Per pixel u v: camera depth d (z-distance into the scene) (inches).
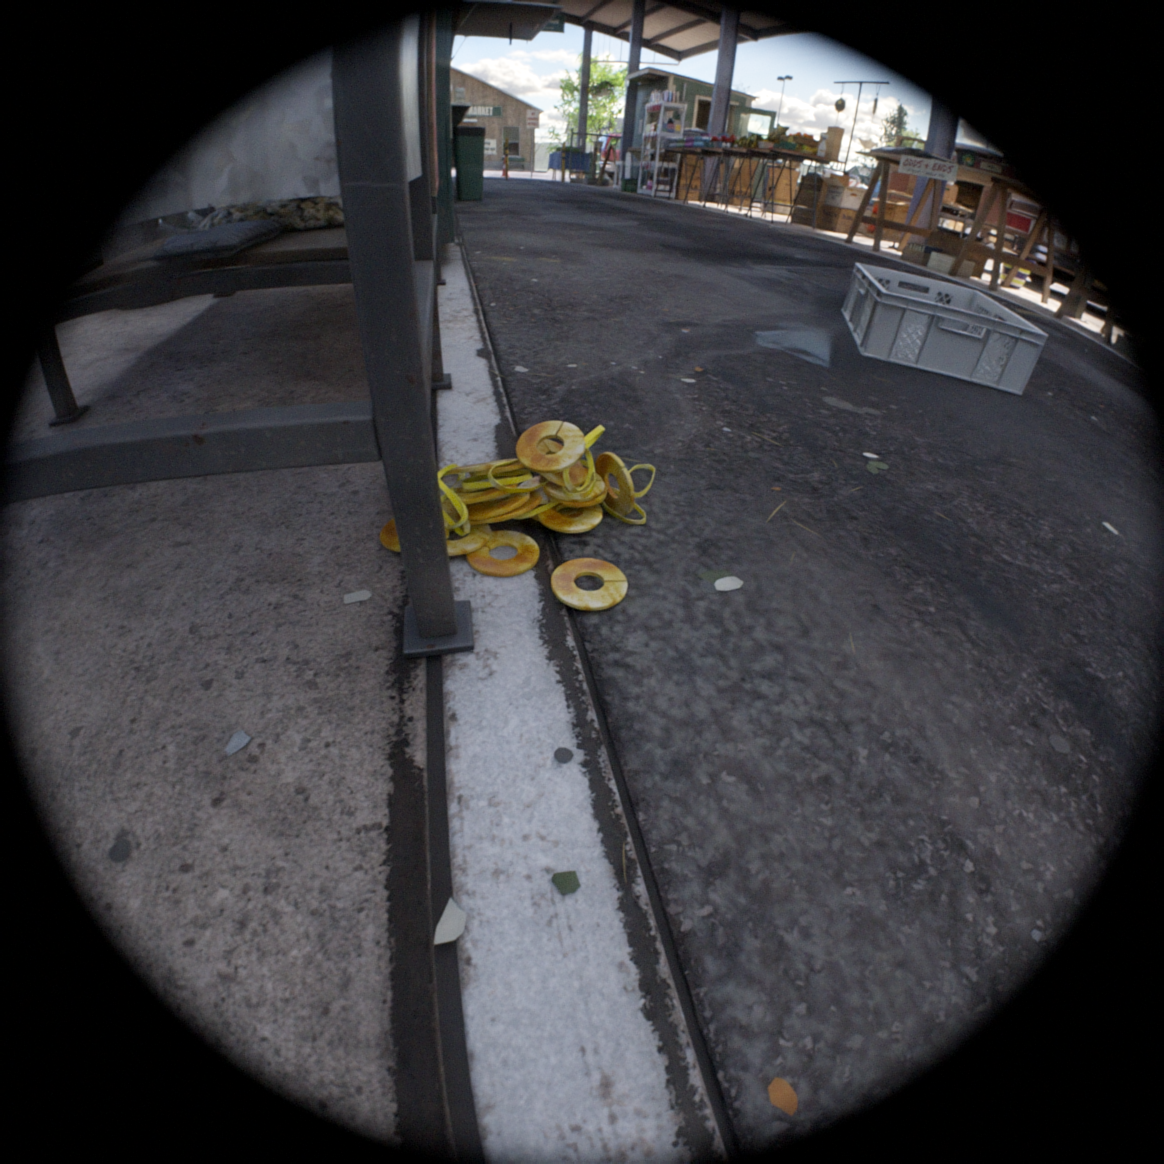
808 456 28.39
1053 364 58.12
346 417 11.16
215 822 11.32
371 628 16.49
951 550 22.31
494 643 16.38
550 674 15.58
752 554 20.94
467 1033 8.83
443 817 12.28
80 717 12.88
